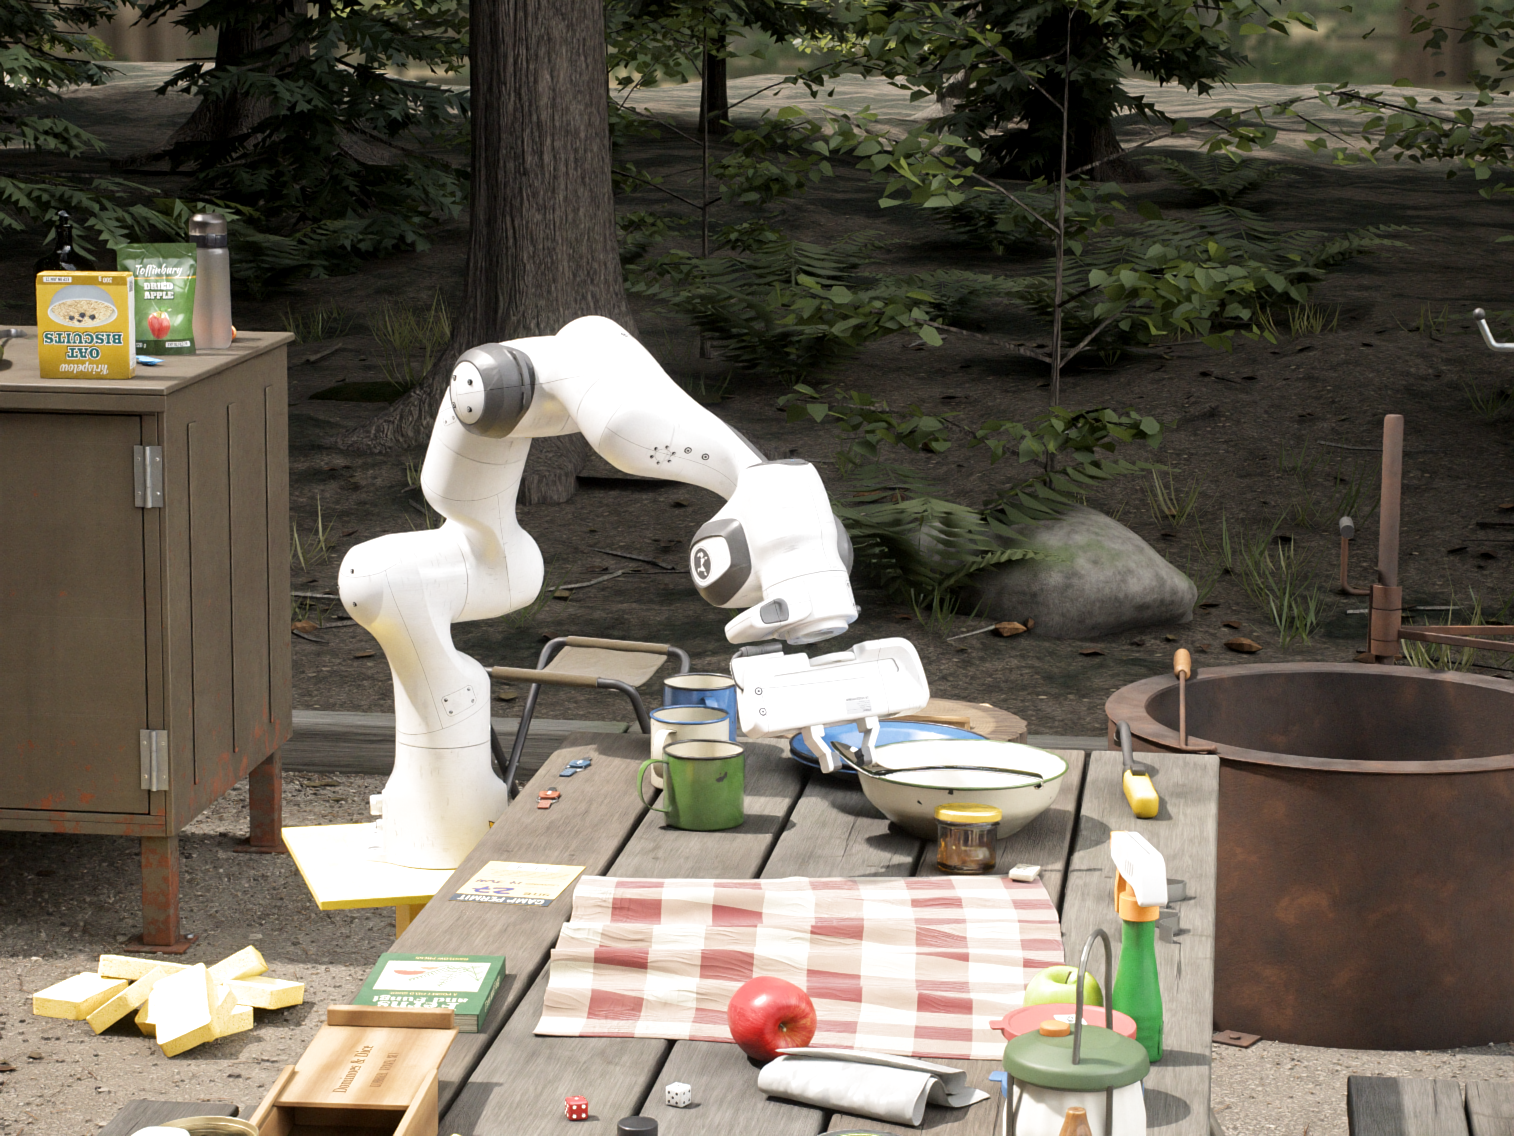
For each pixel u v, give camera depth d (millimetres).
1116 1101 2494
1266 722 6164
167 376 5901
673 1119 2867
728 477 3825
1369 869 5464
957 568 8393
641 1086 2950
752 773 4038
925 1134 2837
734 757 3775
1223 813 5540
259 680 6427
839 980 3245
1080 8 8886
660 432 3794
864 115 8119
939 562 8407
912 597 8558
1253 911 5533
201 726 6052
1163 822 3833
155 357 6155
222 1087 5290
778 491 3615
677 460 3818
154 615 5868
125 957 5773
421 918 3439
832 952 3272
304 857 4229
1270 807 5493
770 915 3448
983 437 9074
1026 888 3559
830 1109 2934
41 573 5882
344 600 4123
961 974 3265
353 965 5912
